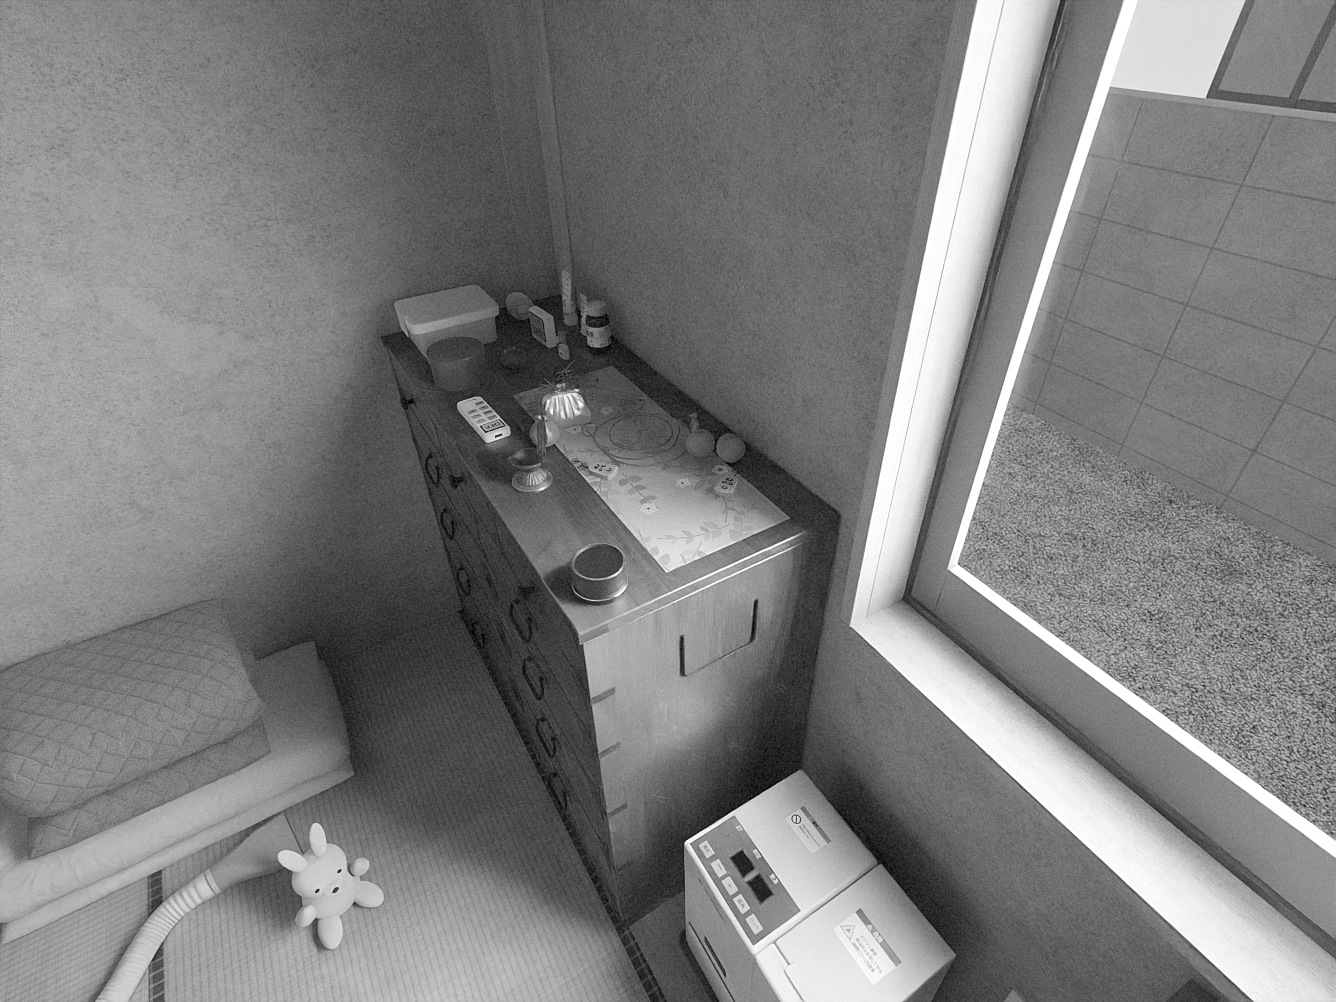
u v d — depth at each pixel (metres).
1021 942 1.125
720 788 1.431
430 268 1.683
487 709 1.986
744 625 1.162
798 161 0.969
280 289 1.543
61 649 1.627
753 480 1.221
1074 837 0.885
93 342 1.424
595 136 1.440
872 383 0.988
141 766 1.502
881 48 0.800
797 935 1.143
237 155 1.388
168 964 1.516
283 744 1.737
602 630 0.977
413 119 1.509
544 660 1.277
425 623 2.238
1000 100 0.721
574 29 1.370
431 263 1.678
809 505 1.164
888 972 1.101
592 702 1.051
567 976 1.477
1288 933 0.802
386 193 1.554
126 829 1.585
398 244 1.619
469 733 1.927
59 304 1.368
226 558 1.793
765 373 1.202
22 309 1.344
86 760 1.445
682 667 1.125
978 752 0.984
